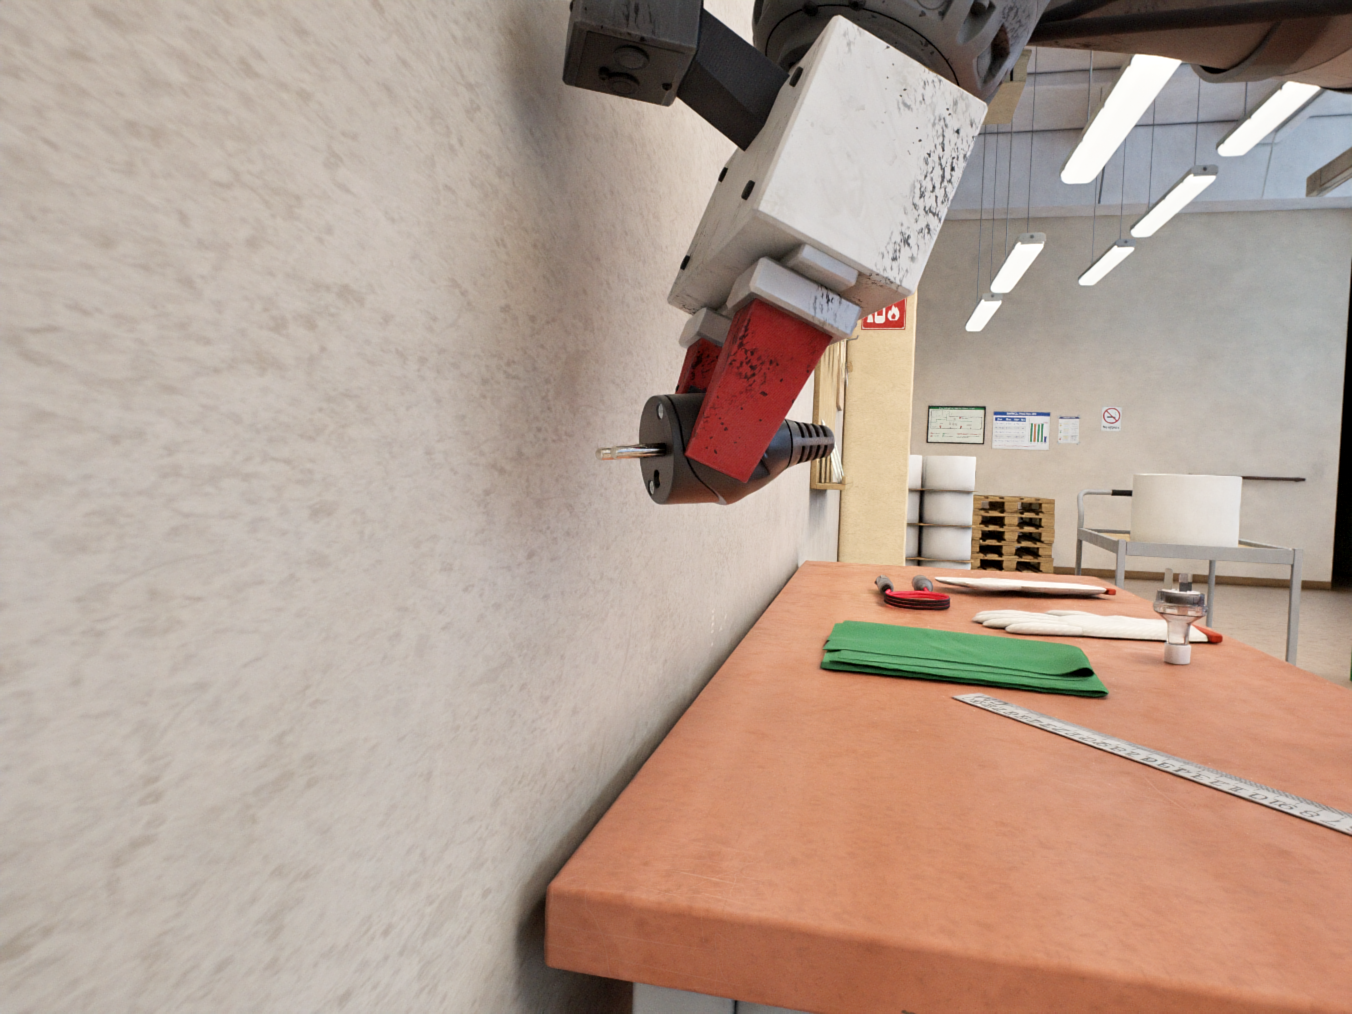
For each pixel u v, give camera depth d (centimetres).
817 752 48.4
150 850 15.5
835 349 237.5
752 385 27.1
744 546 88.5
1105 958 28.3
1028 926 30.2
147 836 15.4
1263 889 33.6
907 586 124.7
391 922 23.7
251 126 17.2
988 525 845.3
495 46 27.7
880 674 68.2
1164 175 872.6
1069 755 49.4
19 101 12.6
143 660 15.2
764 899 31.4
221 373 16.7
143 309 14.8
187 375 15.9
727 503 29.9
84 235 13.7
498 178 28.3
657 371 50.1
